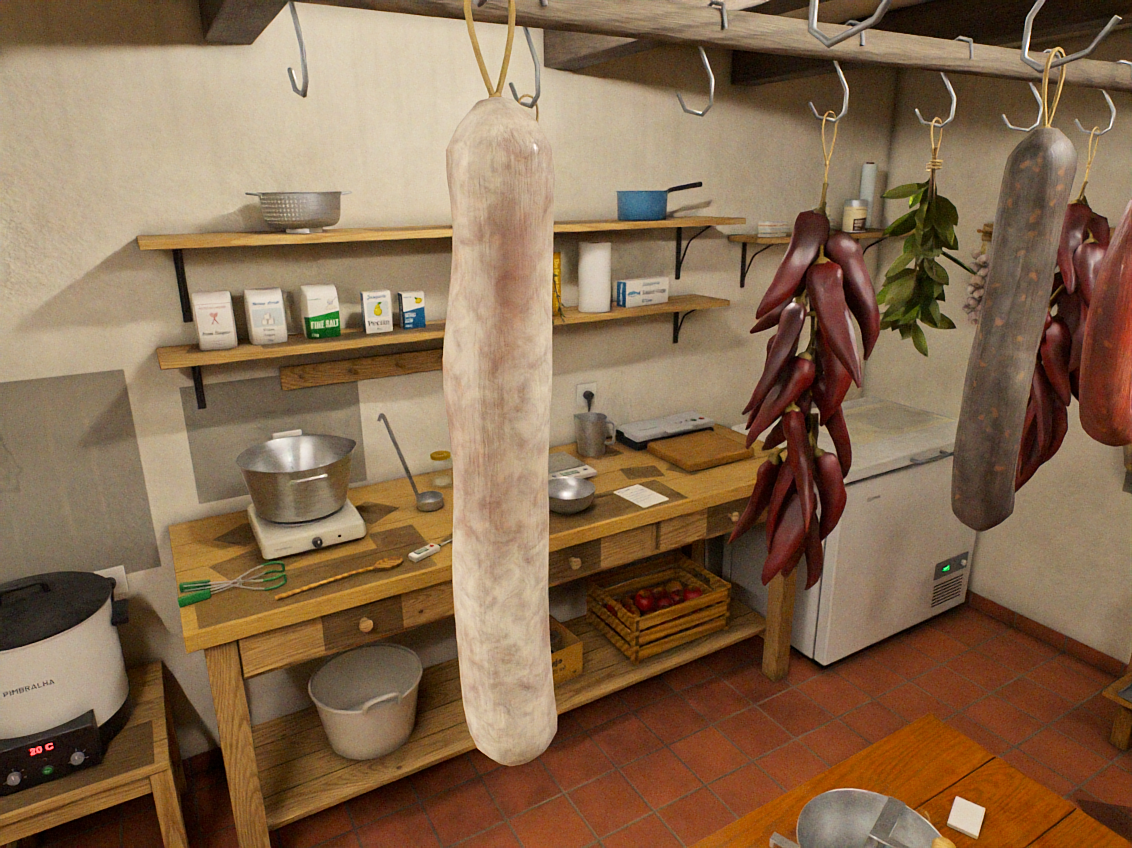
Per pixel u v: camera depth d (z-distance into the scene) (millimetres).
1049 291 468
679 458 2527
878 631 2953
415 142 2236
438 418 2503
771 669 2796
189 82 1910
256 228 2075
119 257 1928
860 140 3178
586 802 2258
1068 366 1150
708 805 2243
